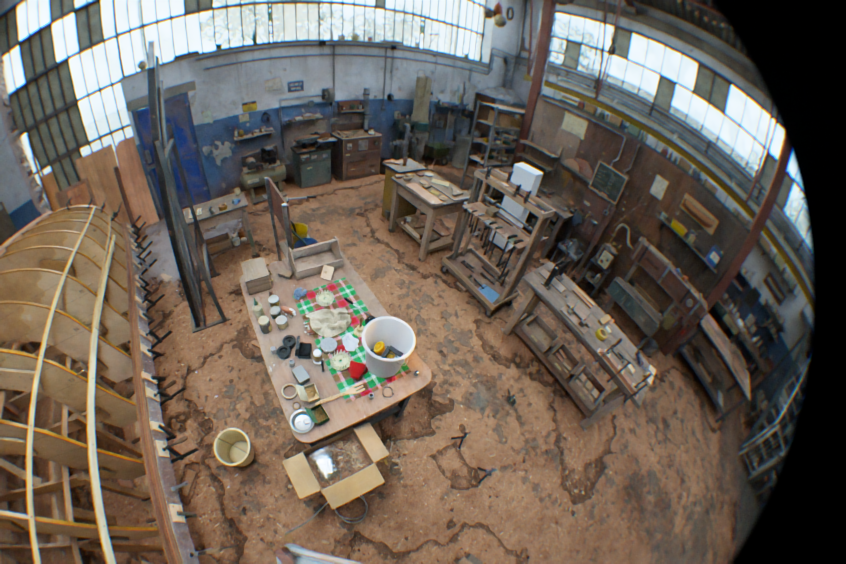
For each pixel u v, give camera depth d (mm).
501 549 1346
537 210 2019
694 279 1745
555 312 1994
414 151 5438
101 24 1773
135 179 3810
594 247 3222
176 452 1393
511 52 4865
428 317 2947
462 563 1215
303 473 1323
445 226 4195
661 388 2023
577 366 2148
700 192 1363
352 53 3945
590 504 1411
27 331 1030
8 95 1346
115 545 815
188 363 2495
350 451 1491
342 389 1597
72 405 1132
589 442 1816
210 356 2568
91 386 1102
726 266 1197
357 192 4907
